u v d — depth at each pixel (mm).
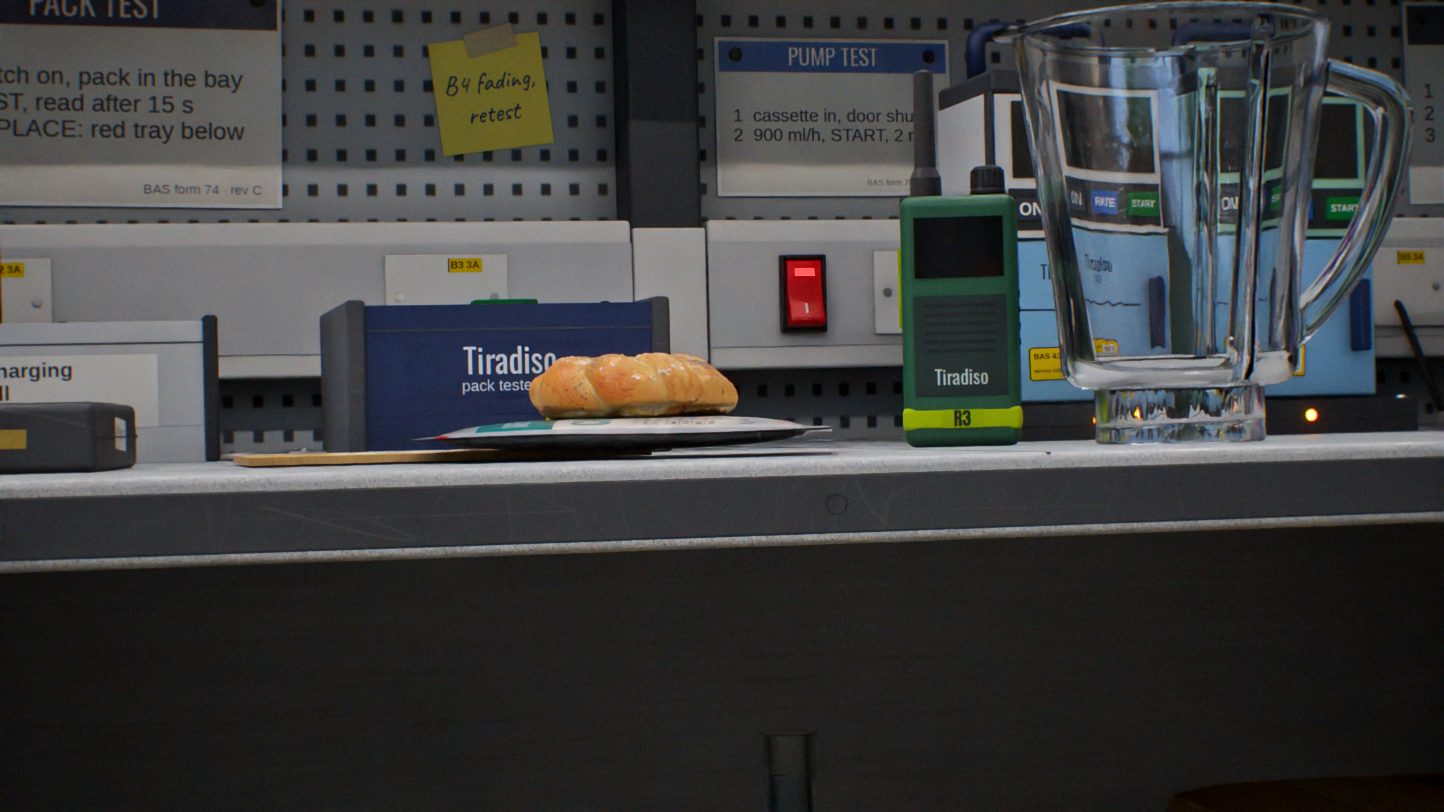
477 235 1670
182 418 1408
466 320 1339
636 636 1686
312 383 1693
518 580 1668
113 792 1607
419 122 1711
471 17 1720
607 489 984
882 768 1725
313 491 958
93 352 1397
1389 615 1814
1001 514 1021
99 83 1660
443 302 1660
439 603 1656
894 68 1786
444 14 1716
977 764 1741
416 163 1711
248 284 1634
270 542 954
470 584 1661
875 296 1728
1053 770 1753
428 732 1654
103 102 1661
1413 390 1880
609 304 1357
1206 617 1781
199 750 1620
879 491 1009
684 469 992
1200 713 1779
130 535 942
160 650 1615
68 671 1601
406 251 1658
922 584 1733
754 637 1705
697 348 1704
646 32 1706
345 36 1700
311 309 1643
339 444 1375
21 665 1595
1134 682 1768
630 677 1685
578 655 1677
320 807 1637
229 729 1624
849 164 1778
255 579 1629
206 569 1622
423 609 1654
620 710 1683
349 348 1322
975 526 1019
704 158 1757
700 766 1695
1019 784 1747
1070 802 1756
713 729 1698
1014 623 1748
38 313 1600
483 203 1721
